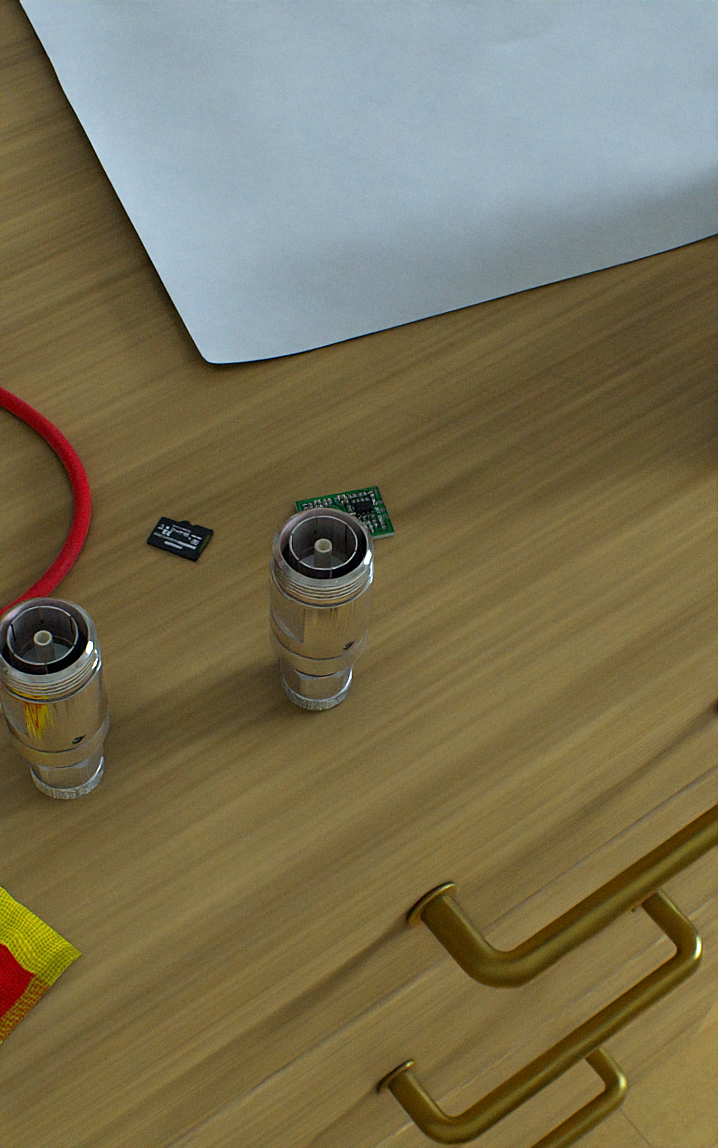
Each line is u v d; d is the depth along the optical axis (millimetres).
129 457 463
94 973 374
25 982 369
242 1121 534
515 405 481
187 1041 390
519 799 418
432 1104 606
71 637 367
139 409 473
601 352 495
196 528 448
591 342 497
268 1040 490
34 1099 357
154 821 397
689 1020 974
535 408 480
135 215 513
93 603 433
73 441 465
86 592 435
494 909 542
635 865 498
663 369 492
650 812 589
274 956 386
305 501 454
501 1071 734
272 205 524
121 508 452
